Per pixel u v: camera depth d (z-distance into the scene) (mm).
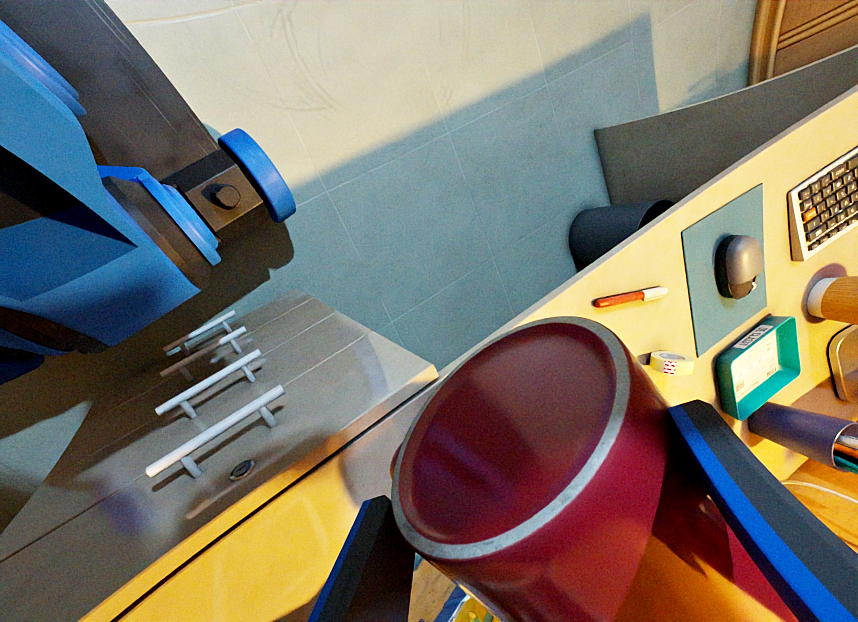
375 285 1243
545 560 93
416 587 470
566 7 1392
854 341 925
